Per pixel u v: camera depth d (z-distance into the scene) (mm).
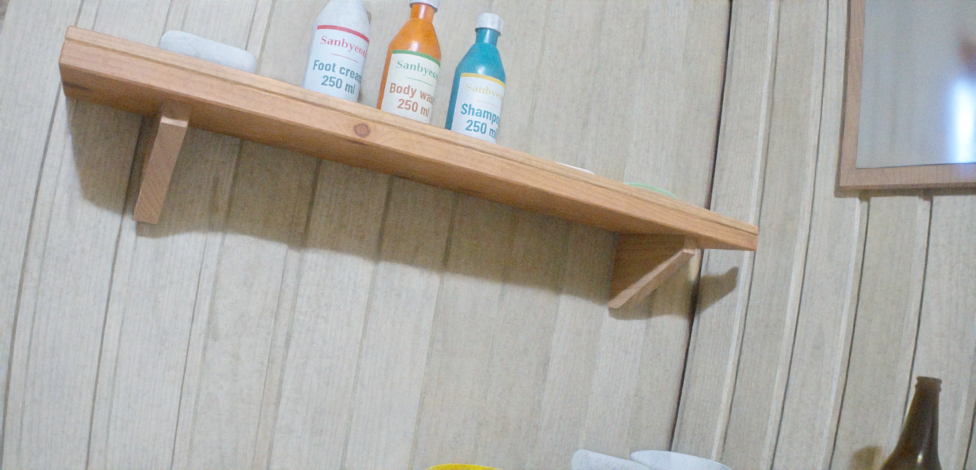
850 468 759
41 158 593
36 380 593
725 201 1010
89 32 483
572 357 913
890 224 776
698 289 1064
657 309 990
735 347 955
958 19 711
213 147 677
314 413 737
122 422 635
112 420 630
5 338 578
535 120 873
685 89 1010
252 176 698
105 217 626
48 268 599
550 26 882
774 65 977
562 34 892
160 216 653
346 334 754
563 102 895
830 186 859
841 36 874
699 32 1025
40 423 594
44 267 597
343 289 752
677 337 1013
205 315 684
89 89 550
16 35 575
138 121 639
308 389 733
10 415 585
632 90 965
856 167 812
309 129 582
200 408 675
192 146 667
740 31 1035
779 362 880
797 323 875
